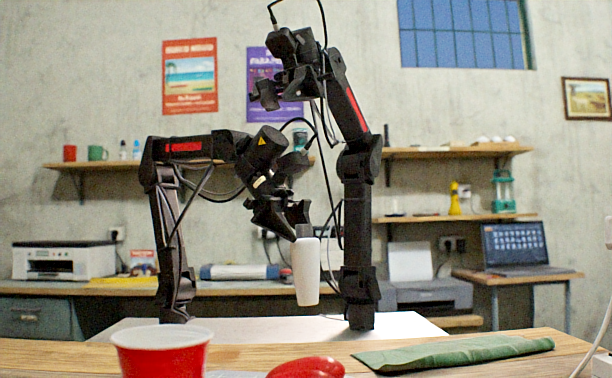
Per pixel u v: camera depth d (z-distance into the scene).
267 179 0.902
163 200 1.040
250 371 0.705
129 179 2.500
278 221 0.858
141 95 2.538
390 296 2.094
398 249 2.404
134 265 2.342
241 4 2.590
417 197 2.521
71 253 2.045
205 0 2.589
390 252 2.399
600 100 2.582
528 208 2.528
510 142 2.345
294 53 0.887
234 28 2.578
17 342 0.841
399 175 2.529
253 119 2.537
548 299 2.490
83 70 2.544
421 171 2.533
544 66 2.597
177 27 2.573
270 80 0.878
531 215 2.274
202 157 1.012
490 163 2.544
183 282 1.055
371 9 2.602
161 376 0.397
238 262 2.477
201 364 0.424
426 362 0.677
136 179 2.501
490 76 2.584
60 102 2.527
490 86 2.580
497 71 2.588
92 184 2.494
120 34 2.564
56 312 1.851
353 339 0.978
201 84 2.547
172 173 1.125
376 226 2.505
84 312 1.978
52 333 1.844
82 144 2.511
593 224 2.528
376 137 1.136
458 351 0.700
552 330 0.861
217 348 0.845
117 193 2.493
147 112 2.531
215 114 2.537
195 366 0.415
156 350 0.394
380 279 2.483
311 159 2.300
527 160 2.550
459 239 2.430
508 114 2.569
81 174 2.489
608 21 2.632
